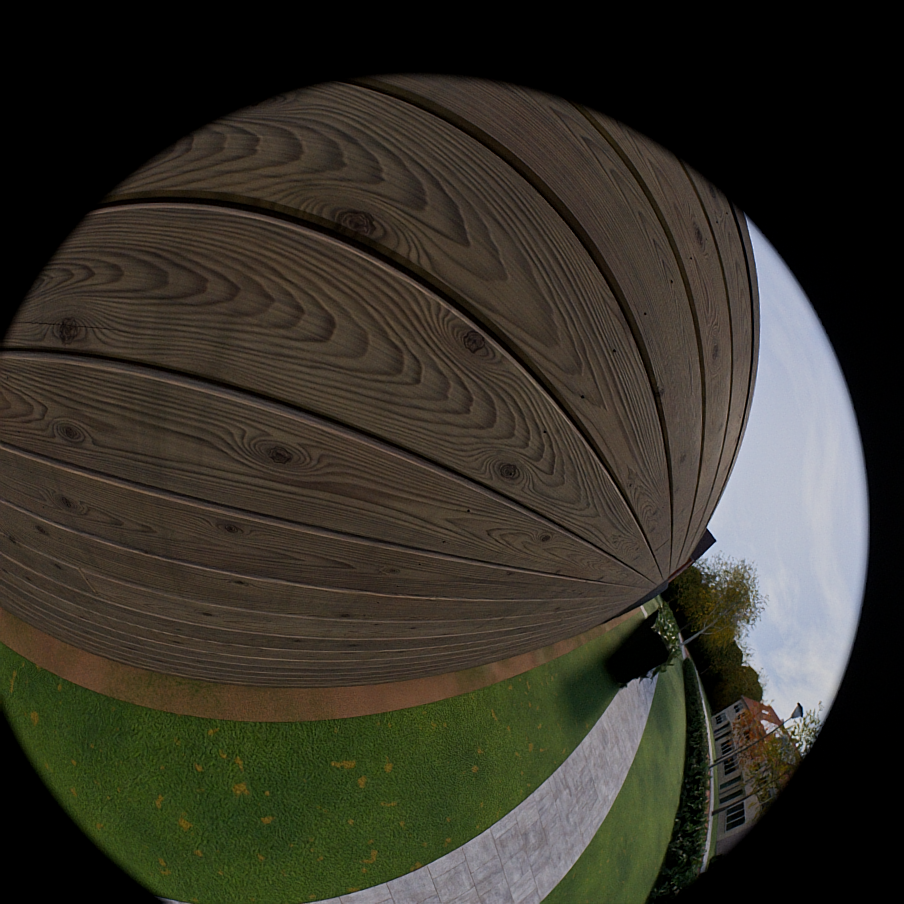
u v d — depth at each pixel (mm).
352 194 63
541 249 101
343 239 91
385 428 203
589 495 354
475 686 1906
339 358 150
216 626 420
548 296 132
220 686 955
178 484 178
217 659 595
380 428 202
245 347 122
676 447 312
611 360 180
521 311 142
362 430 209
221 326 104
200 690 868
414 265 110
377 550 331
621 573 913
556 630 1669
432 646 855
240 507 223
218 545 252
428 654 966
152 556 230
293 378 151
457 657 1231
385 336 145
